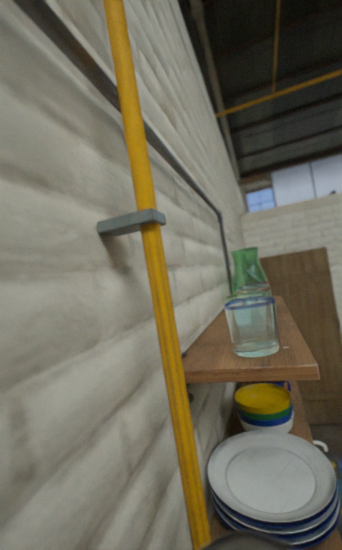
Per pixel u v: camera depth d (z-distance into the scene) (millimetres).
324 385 3092
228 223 1934
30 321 224
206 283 897
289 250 3344
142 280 438
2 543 181
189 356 521
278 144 7689
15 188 232
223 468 585
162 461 409
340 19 4321
